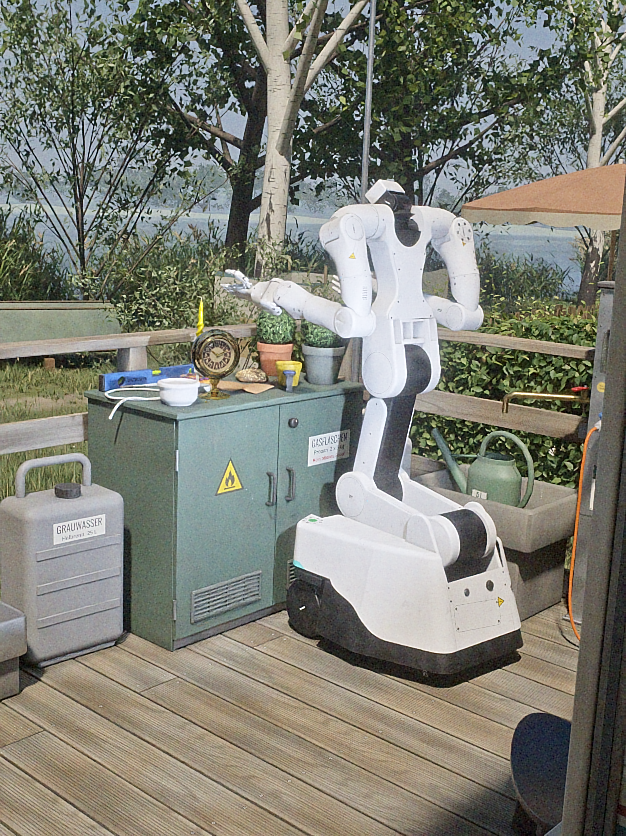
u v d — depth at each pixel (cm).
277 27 998.7
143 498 313.6
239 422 316.8
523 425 373.4
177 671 301.0
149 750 257.2
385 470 326.6
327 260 1971.2
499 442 561.5
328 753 259.1
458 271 321.6
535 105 1894.9
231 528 321.8
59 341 317.3
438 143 2289.1
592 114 2111.2
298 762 254.4
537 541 336.0
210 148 1532.6
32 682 290.5
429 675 301.0
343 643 307.9
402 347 308.6
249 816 231.3
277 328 361.8
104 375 324.6
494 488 349.6
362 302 292.3
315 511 351.0
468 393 564.3
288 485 338.5
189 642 319.2
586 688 106.3
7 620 274.6
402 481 332.0
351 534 311.0
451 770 254.2
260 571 334.4
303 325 352.6
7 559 297.1
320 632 315.8
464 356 573.1
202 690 289.7
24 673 295.7
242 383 350.9
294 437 336.8
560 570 362.9
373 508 319.8
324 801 238.2
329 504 356.0
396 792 243.1
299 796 239.7
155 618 316.8
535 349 362.5
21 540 289.7
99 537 303.7
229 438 314.7
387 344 308.2
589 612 105.0
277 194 1002.4
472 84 1937.8
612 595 103.5
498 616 307.2
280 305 314.4
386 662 312.8
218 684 294.0
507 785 248.1
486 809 237.8
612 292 326.9
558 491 363.2
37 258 1548.7
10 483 663.8
